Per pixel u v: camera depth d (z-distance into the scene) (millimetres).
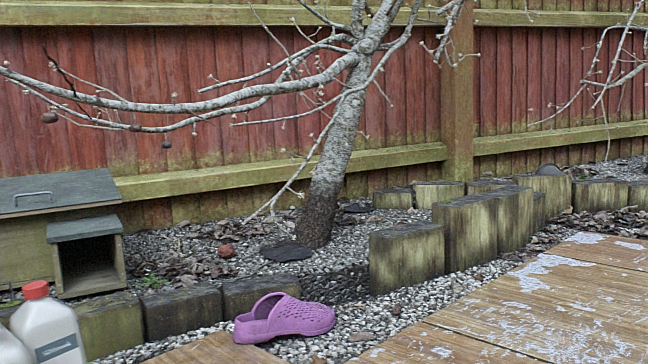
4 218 1320
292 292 1341
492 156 2609
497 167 2621
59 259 1302
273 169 2066
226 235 1742
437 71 2400
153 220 1946
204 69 1955
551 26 2603
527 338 1088
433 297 1379
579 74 2804
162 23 1821
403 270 1454
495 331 1125
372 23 1662
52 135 1770
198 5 1887
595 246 1641
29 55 1708
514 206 1687
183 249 1690
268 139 2100
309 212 1663
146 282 1420
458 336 1110
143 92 1873
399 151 2310
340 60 1601
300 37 2095
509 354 1030
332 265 1491
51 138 1769
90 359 1147
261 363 1039
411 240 1453
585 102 2837
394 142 2350
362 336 1158
